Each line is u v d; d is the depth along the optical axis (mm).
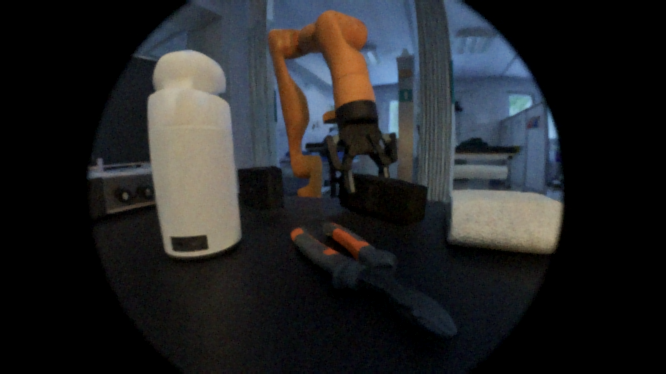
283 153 3175
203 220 206
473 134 4451
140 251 227
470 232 205
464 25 2340
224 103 216
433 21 1338
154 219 368
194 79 189
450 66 1304
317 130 4118
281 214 390
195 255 205
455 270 178
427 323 104
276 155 2009
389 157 391
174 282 169
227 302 146
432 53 1399
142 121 530
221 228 221
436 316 108
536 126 2419
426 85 1437
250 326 123
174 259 206
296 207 441
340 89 347
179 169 190
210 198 208
